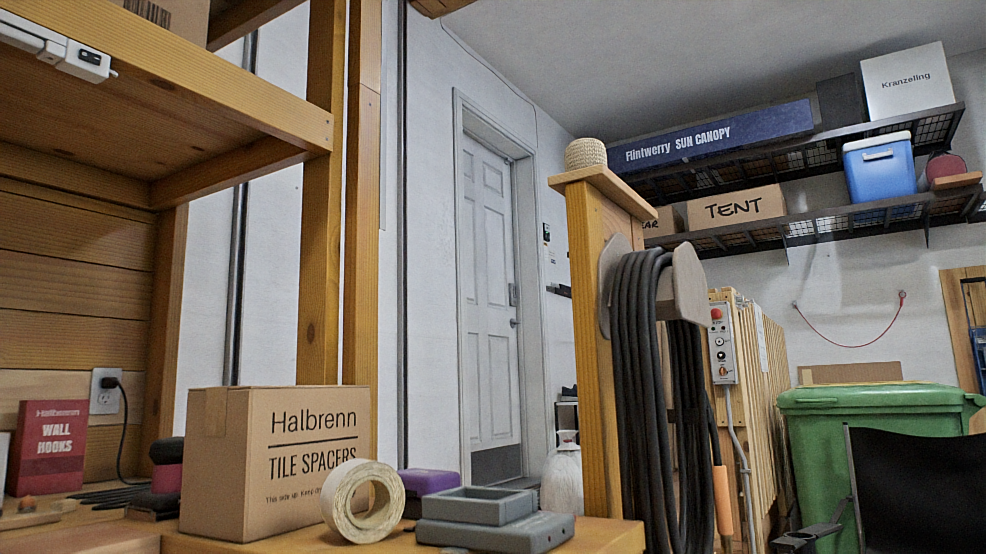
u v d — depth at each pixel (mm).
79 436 1269
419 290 2607
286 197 2030
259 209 1925
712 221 3687
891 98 3234
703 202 3736
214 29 1610
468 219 3342
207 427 832
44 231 1363
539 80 3683
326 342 1175
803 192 3842
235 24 1554
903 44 3376
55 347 1351
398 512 782
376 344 1240
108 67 863
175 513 929
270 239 1948
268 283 1918
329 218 1227
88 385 1402
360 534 748
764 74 3681
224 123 1260
